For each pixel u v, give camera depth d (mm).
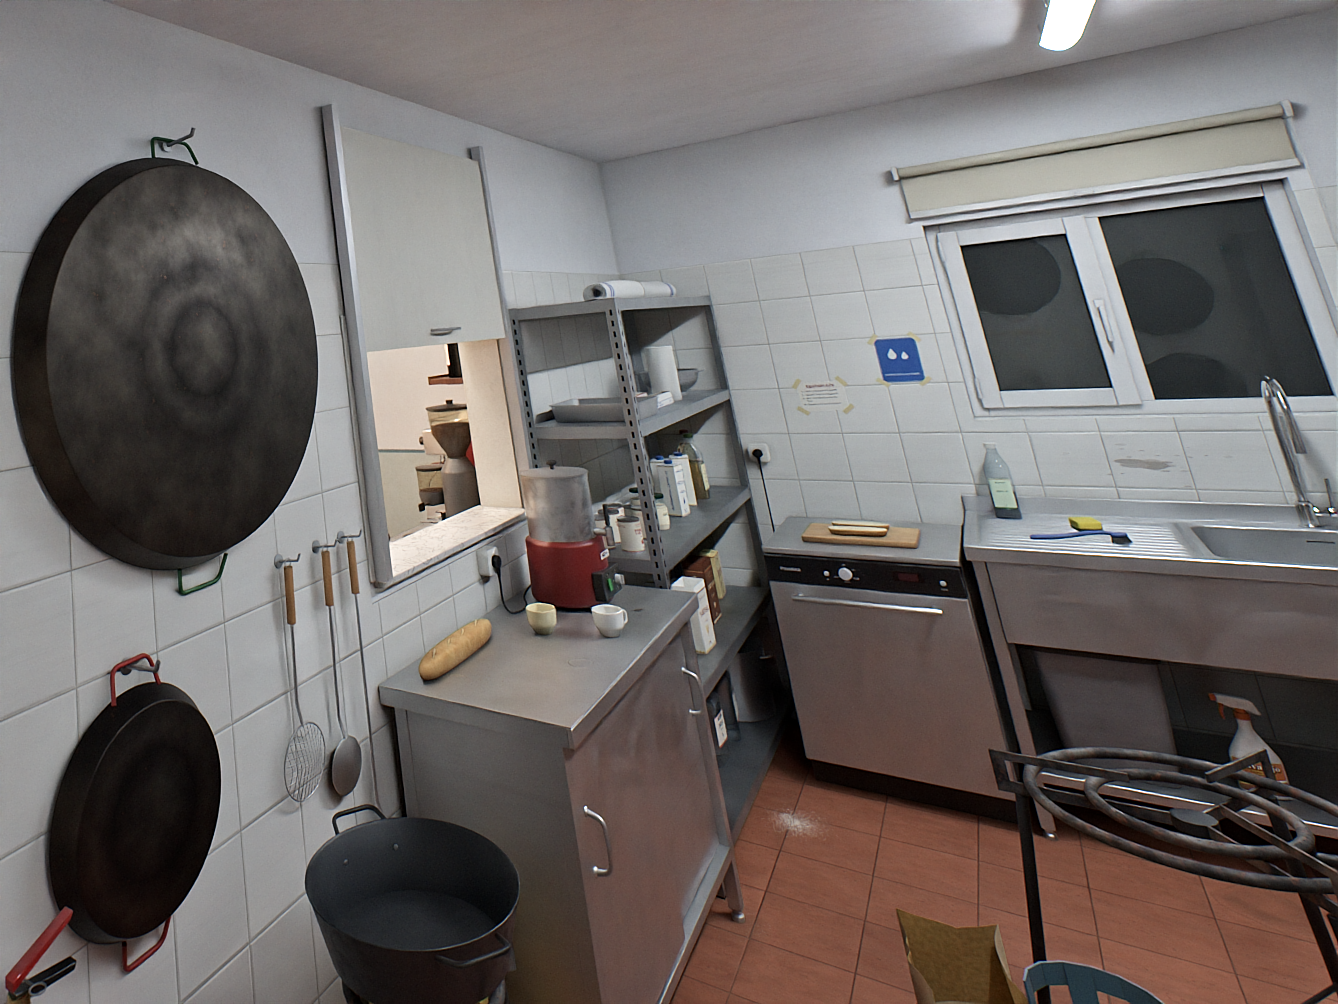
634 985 1869
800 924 2413
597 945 1775
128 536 1576
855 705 3019
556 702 1953
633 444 2843
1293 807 2426
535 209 3643
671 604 2548
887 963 2244
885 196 3614
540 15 2262
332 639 2015
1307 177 2856
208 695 1729
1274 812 1695
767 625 3730
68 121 1777
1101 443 3108
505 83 2854
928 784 2930
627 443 3874
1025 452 3240
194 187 1908
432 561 2413
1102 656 2669
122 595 1622
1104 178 3161
